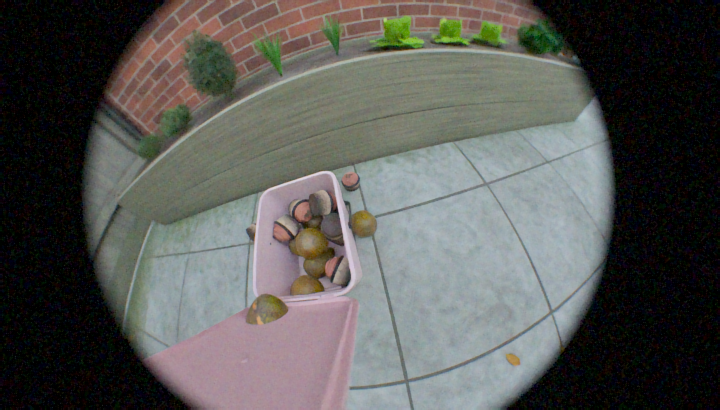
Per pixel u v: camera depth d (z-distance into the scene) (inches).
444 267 13.09
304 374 2.58
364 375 9.11
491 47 16.62
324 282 14.78
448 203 16.55
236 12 16.21
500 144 19.34
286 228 12.54
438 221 15.75
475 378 6.57
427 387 7.36
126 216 22.22
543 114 16.70
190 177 17.25
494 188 15.94
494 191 15.74
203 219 24.00
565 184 12.57
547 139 17.45
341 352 3.21
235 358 3.04
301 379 2.41
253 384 2.11
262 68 27.76
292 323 5.61
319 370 2.70
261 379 2.32
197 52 12.50
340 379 2.27
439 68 11.75
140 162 27.22
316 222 15.42
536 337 6.35
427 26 23.80
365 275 14.46
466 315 10.10
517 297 9.19
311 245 11.47
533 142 17.94
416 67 11.71
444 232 14.95
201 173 17.33
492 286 10.67
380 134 18.65
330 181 13.96
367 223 14.27
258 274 9.53
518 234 12.29
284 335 4.62
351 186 19.08
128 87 15.92
